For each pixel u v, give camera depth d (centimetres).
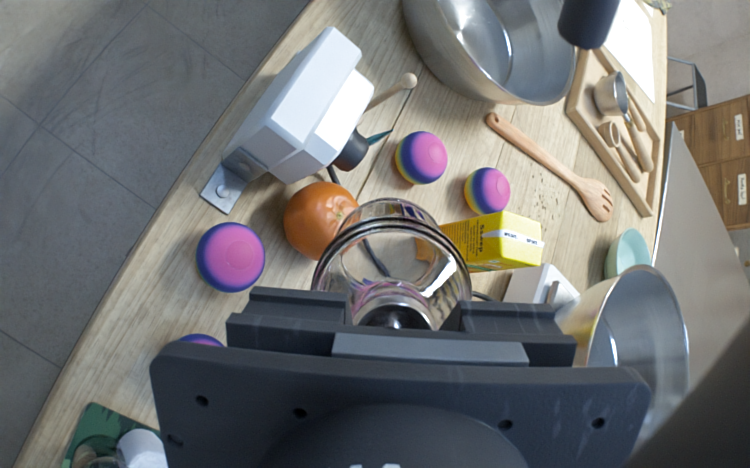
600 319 51.3
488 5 60.8
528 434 8.8
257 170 35.5
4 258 92.2
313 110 31.7
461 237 43.5
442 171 45.7
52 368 94.4
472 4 58.8
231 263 32.5
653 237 78.8
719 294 99.8
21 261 94.4
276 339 10.3
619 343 52.0
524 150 59.1
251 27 137.3
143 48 117.9
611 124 68.5
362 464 7.2
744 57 253.1
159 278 33.6
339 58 33.6
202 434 9.2
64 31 106.1
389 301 17.4
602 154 70.2
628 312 50.1
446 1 56.0
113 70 112.7
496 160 56.3
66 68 105.7
